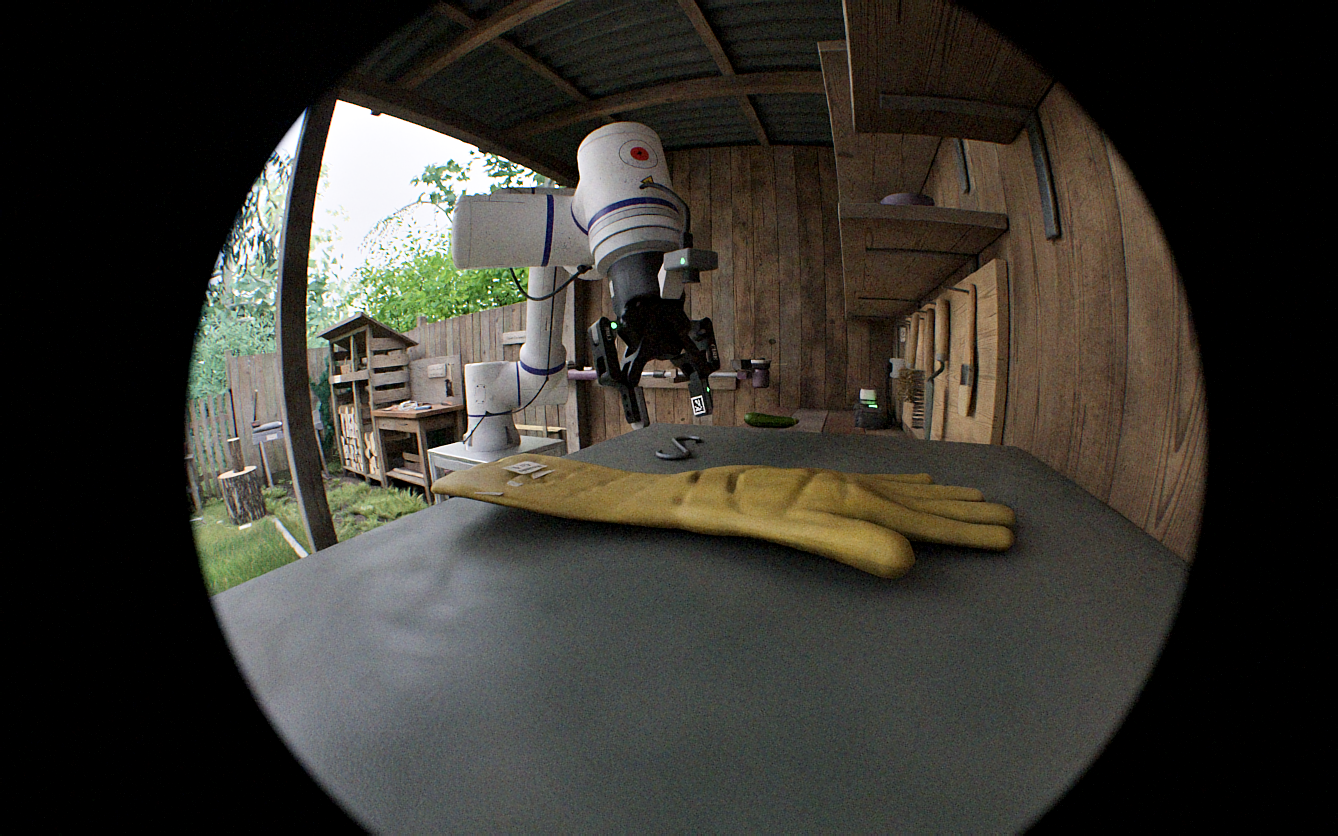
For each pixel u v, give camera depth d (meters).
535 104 1.421
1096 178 0.169
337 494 2.794
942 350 0.681
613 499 0.217
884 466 0.324
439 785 0.058
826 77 0.457
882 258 0.637
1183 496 0.117
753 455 0.370
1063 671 0.079
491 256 0.418
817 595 0.147
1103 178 0.160
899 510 0.173
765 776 0.071
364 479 3.477
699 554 0.186
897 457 0.353
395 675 0.089
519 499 0.201
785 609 0.140
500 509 0.236
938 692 0.088
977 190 0.457
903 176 0.789
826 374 1.933
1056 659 0.085
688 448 0.400
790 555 0.182
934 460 0.339
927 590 0.141
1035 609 0.113
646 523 0.201
